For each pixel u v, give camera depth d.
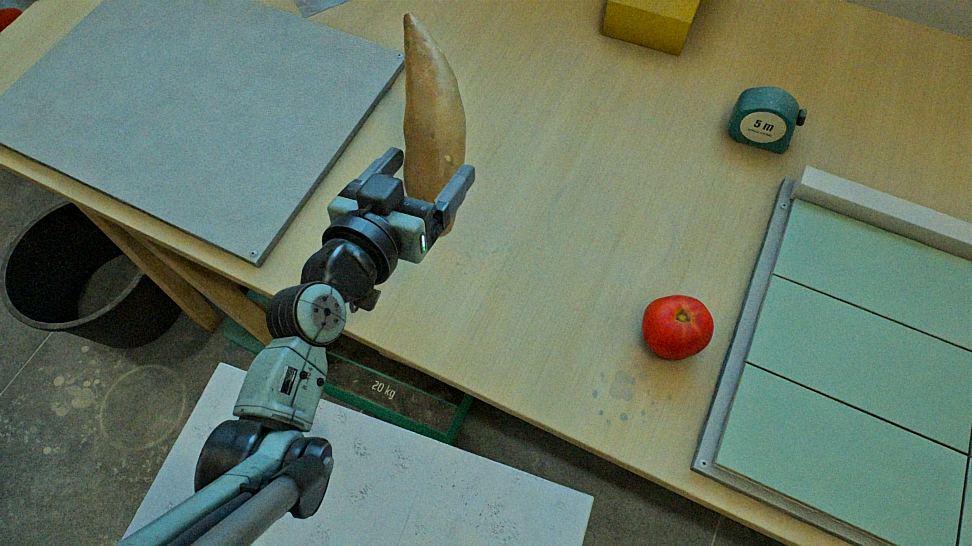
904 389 0.547
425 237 0.453
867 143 0.701
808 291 0.593
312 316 0.378
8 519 1.281
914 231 0.610
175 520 0.250
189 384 1.410
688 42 0.779
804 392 0.548
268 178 0.680
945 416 0.535
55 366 1.436
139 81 0.752
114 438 1.356
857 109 0.724
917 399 0.543
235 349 1.447
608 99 0.738
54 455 1.341
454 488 0.560
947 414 0.536
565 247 0.647
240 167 0.688
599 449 0.551
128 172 0.689
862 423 0.534
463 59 0.773
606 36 0.787
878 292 0.591
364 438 0.582
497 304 0.618
